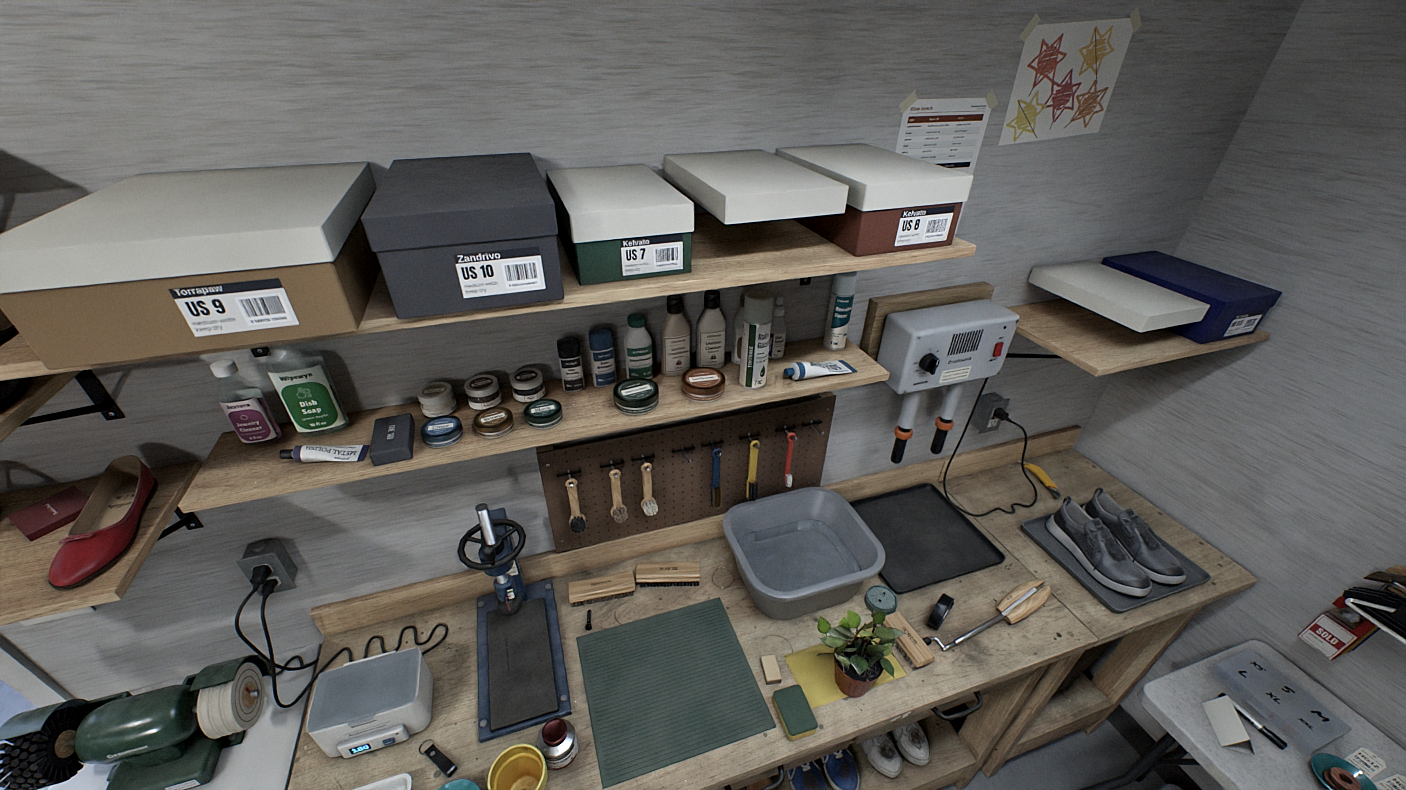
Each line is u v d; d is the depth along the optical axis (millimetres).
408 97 837
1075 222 1399
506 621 1343
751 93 988
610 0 850
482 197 678
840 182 813
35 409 720
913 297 1323
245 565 1128
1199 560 1534
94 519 887
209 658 1292
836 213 812
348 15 766
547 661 1258
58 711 1043
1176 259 1473
